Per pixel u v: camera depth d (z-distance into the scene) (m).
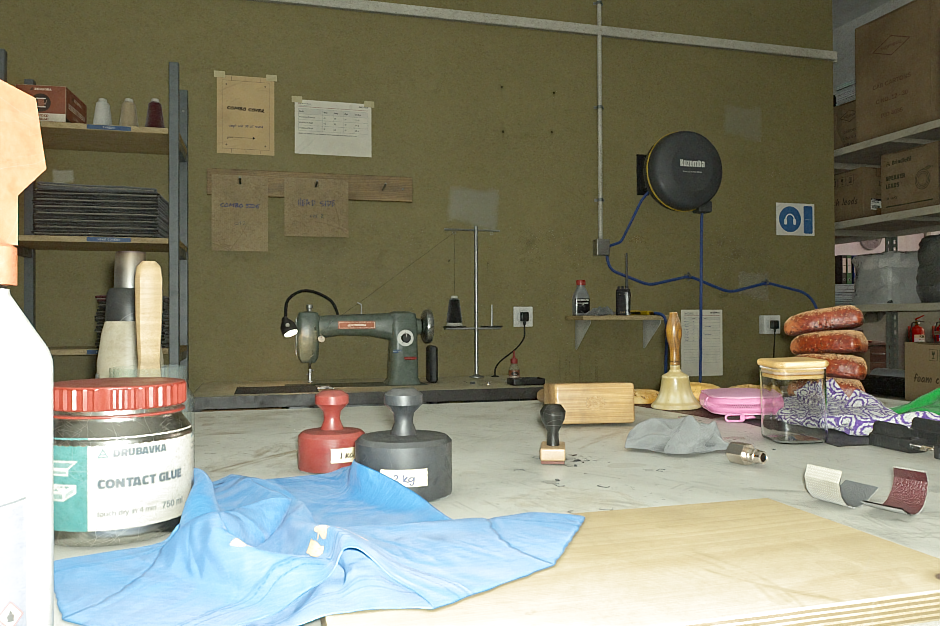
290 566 0.393
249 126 2.859
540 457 0.777
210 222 2.820
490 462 0.790
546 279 3.174
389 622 0.337
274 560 0.395
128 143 2.587
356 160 2.966
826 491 0.594
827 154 3.555
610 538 0.464
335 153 2.944
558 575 0.398
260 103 2.870
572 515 0.510
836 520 0.557
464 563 0.411
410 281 3.020
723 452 0.843
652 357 3.302
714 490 0.657
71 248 2.602
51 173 2.678
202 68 2.817
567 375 3.196
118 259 0.938
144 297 0.689
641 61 3.300
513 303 3.134
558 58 3.197
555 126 3.191
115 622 0.369
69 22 2.698
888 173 3.408
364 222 2.973
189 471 0.545
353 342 2.957
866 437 0.937
